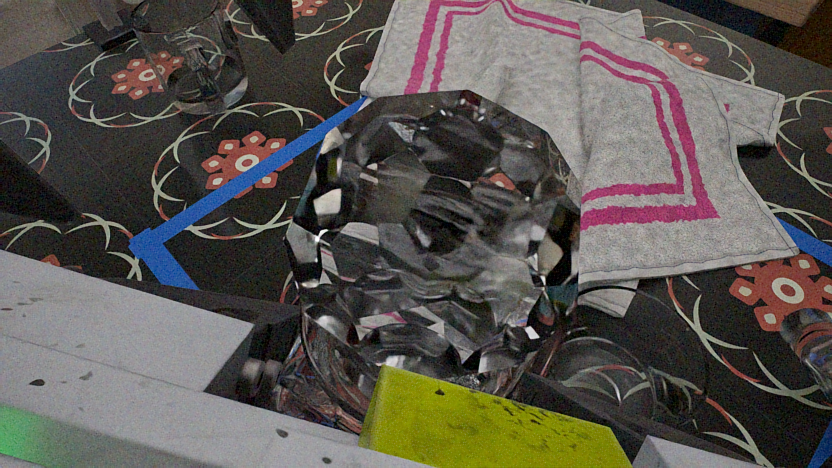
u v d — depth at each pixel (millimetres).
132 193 447
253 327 76
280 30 142
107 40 585
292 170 456
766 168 437
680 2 731
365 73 542
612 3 612
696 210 404
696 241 387
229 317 76
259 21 143
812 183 424
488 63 510
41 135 501
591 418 100
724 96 491
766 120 468
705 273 374
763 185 425
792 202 413
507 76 458
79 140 494
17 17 2430
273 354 103
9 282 67
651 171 402
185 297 93
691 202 407
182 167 465
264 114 506
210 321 73
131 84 548
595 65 495
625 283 362
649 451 79
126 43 599
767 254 378
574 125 473
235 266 394
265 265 394
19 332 58
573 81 514
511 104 495
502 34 520
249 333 74
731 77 516
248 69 555
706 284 369
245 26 611
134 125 505
